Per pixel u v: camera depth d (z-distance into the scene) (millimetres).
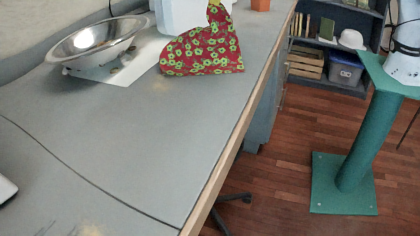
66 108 323
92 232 163
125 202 197
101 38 497
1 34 412
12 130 278
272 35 532
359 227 907
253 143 1356
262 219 1048
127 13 840
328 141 1449
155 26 632
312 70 1893
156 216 186
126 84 369
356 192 1081
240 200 1149
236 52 402
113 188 208
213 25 357
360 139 915
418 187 1028
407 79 640
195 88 351
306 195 1137
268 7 729
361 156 924
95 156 243
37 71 473
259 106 1183
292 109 1743
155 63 426
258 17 666
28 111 322
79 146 255
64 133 274
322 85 1934
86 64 367
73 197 193
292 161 1339
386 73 695
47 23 514
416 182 1056
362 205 1001
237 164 1347
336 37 1834
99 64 389
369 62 762
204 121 289
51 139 263
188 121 290
